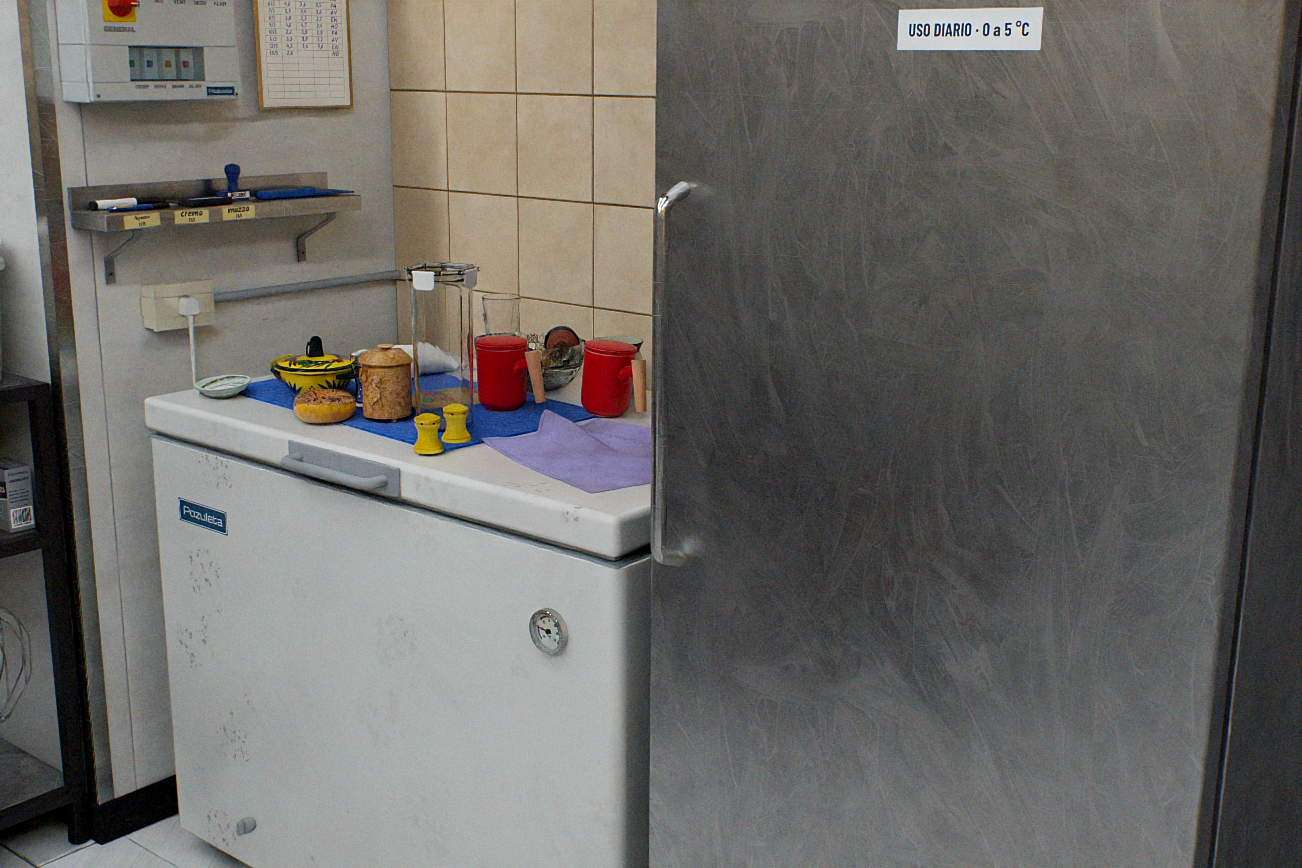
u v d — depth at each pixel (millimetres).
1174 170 1402
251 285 2944
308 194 2917
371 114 3106
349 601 2361
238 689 2610
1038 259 1505
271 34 2858
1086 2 1426
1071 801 1593
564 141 2846
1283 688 1665
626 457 2251
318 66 2953
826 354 1687
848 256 1646
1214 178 1380
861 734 1753
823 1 1607
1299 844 1840
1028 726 1609
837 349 1677
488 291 3052
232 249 2897
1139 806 1543
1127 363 1465
